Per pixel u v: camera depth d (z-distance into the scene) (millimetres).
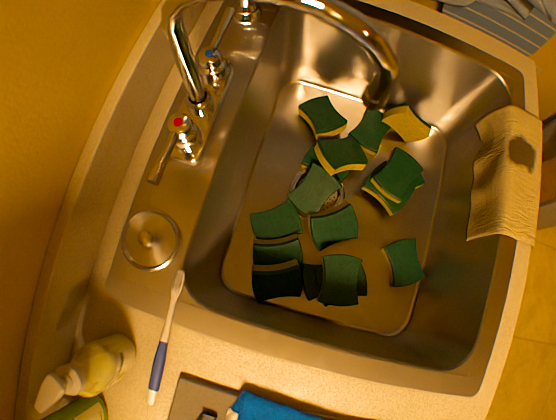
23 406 316
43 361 352
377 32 240
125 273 445
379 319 677
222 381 424
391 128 741
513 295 445
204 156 476
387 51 251
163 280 445
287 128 750
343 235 677
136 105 439
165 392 420
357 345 481
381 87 293
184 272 451
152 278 445
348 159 667
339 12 227
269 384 424
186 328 437
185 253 452
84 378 308
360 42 245
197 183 469
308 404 419
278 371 428
